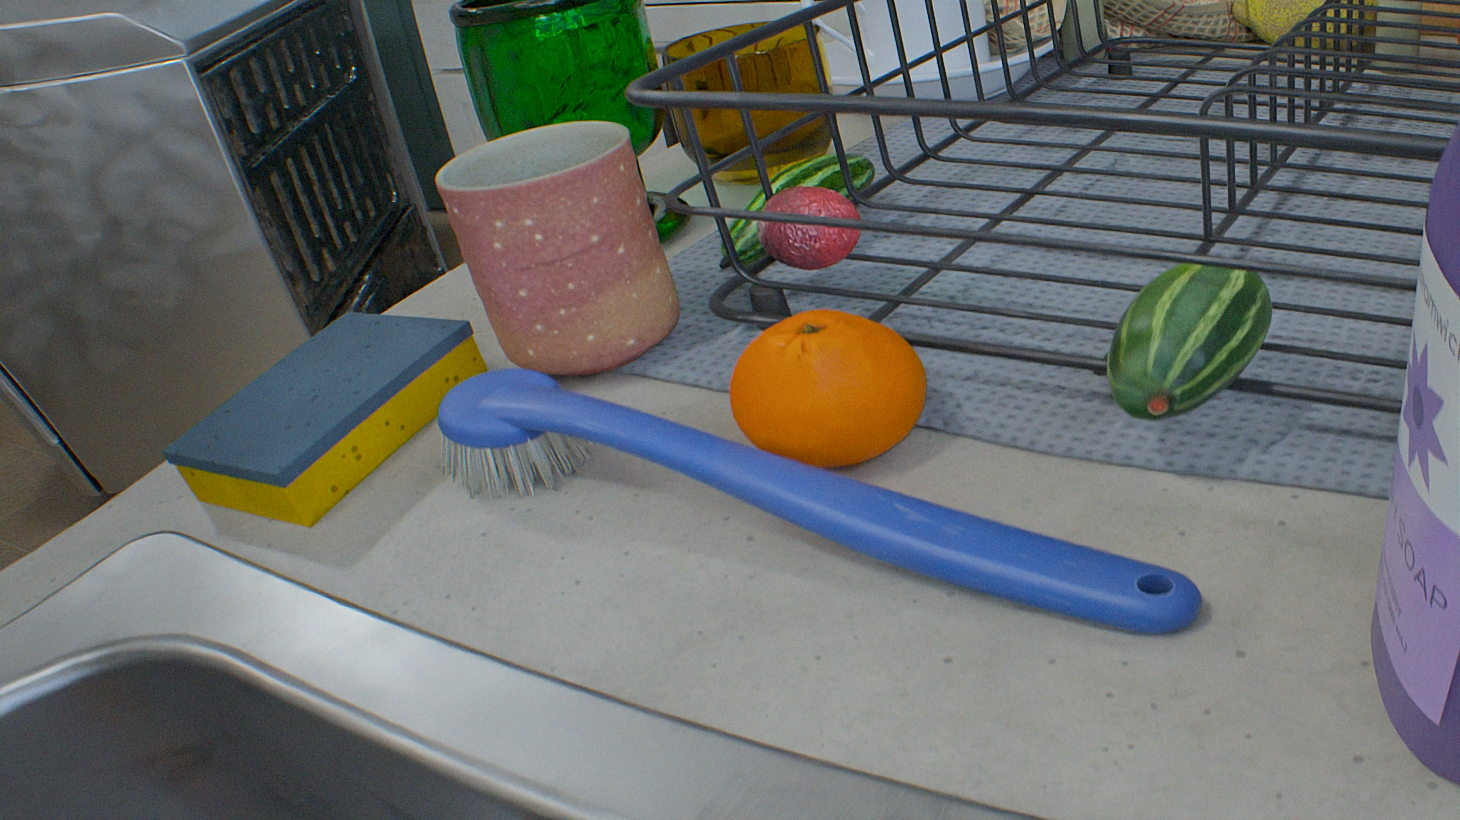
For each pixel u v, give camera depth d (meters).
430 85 2.507
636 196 0.391
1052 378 0.413
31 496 1.723
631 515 0.353
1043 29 0.694
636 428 0.333
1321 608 0.317
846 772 0.266
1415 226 0.518
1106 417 0.391
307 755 0.307
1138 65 0.669
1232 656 0.302
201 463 0.336
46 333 1.451
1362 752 0.274
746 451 0.333
